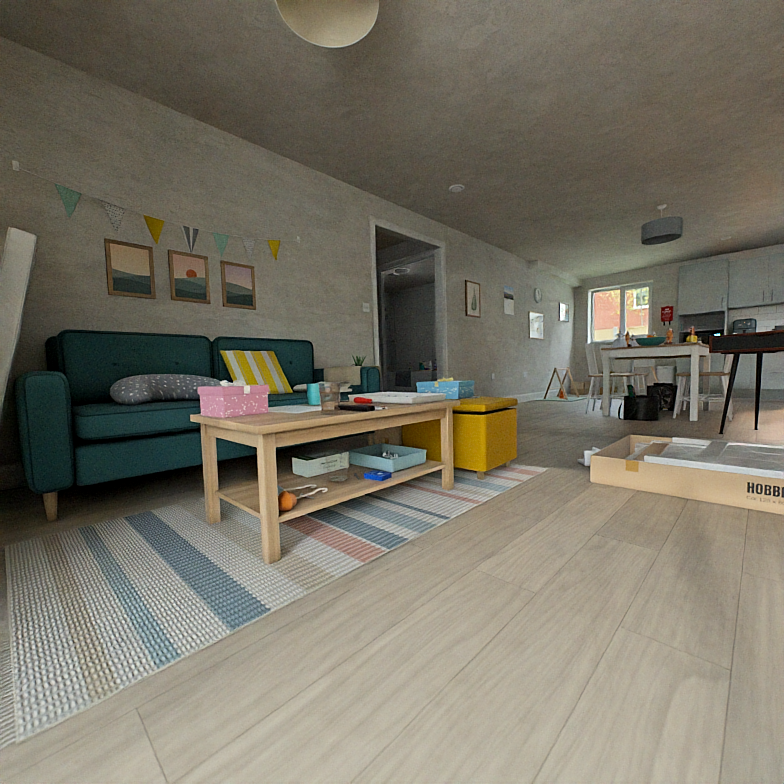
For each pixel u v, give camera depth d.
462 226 4.712
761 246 5.881
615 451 2.123
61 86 2.117
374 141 2.924
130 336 2.128
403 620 0.854
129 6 1.810
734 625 0.808
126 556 1.190
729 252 6.155
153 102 2.434
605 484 1.790
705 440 2.034
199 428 2.000
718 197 4.090
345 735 0.587
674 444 2.105
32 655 0.771
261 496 1.113
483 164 3.297
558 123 2.770
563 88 2.423
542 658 0.731
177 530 1.381
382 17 1.903
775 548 1.134
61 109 2.120
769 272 5.665
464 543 1.224
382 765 0.541
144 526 1.427
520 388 6.213
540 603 0.902
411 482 1.894
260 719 0.619
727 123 2.826
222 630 0.830
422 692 0.662
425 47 2.087
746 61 2.247
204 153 2.660
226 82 2.295
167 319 2.522
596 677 0.683
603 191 3.873
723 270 5.814
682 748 0.553
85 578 1.065
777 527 1.276
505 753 0.553
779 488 1.385
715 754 0.543
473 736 0.580
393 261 5.349
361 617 0.869
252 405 1.366
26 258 1.569
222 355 2.445
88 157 2.209
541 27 1.984
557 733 0.581
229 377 2.521
